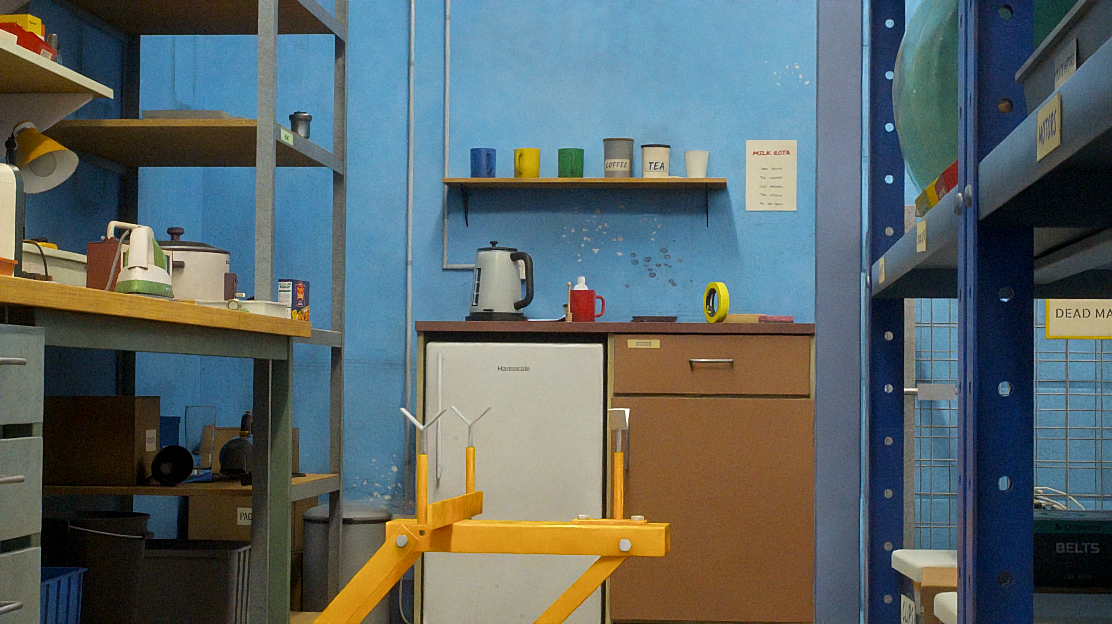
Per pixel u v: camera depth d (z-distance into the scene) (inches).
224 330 162.18
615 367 233.49
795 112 253.95
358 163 258.16
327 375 257.57
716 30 255.08
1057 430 149.54
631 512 232.71
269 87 189.36
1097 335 126.89
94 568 170.29
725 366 232.49
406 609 255.79
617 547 151.84
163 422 205.83
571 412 233.44
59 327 123.11
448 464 234.38
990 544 44.93
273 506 184.23
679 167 254.88
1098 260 65.99
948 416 150.21
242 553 194.54
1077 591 63.97
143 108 234.02
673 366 232.96
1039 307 149.87
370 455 256.80
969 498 44.32
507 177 256.57
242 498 246.35
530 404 233.85
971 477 43.96
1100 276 80.88
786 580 231.06
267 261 188.83
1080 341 149.55
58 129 193.26
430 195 257.28
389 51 258.31
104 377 220.32
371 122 258.20
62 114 185.83
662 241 254.74
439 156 257.36
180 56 249.21
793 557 231.08
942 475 150.10
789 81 254.14
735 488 231.86
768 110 254.23
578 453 233.23
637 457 232.87
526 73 256.82
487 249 244.79
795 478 231.35
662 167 249.84
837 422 151.16
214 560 191.21
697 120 254.89
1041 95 38.77
